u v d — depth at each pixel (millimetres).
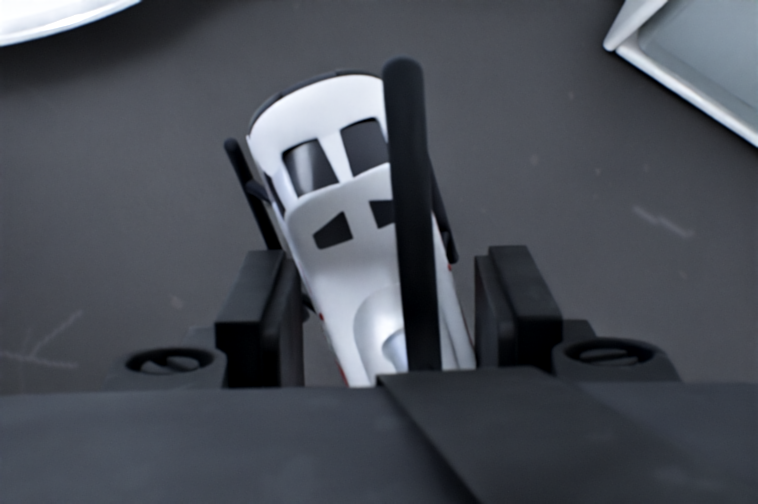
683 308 359
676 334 357
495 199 353
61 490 76
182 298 324
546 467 67
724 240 368
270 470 77
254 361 140
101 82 332
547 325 139
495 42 364
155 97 335
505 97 361
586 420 80
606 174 363
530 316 139
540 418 81
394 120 127
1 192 319
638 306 356
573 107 366
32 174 322
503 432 77
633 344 137
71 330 315
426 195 133
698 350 357
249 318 140
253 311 143
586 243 356
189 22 342
